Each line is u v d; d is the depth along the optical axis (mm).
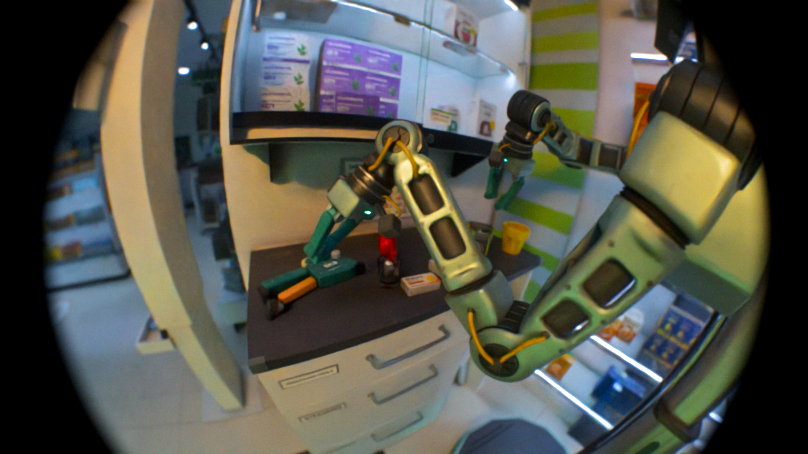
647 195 115
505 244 764
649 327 564
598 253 153
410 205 282
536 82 823
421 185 284
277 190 610
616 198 151
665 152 97
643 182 116
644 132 112
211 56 2087
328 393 408
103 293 1067
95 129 1814
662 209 105
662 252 110
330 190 296
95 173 1024
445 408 1011
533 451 575
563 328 197
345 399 447
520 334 223
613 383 563
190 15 1099
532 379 1077
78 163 827
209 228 2864
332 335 372
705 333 164
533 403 1001
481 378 1058
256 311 392
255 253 606
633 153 123
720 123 52
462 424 920
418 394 636
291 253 633
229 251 1175
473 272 262
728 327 106
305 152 614
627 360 485
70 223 825
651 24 320
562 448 558
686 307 403
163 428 519
